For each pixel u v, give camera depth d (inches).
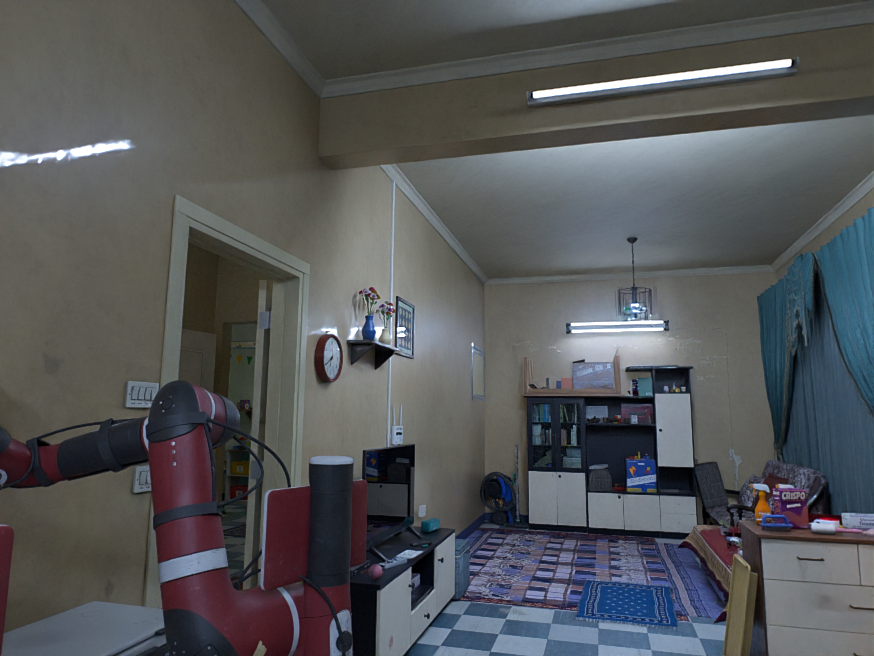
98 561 73.84
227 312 229.91
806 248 248.71
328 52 124.86
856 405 195.05
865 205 192.93
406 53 124.90
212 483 40.75
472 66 127.37
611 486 280.44
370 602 117.95
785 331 250.44
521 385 317.50
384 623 119.25
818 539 122.76
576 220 229.37
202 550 38.71
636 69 119.52
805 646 120.78
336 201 145.17
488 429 318.65
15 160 64.80
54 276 69.07
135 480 79.55
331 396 139.25
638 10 110.78
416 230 209.10
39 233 67.36
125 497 78.35
